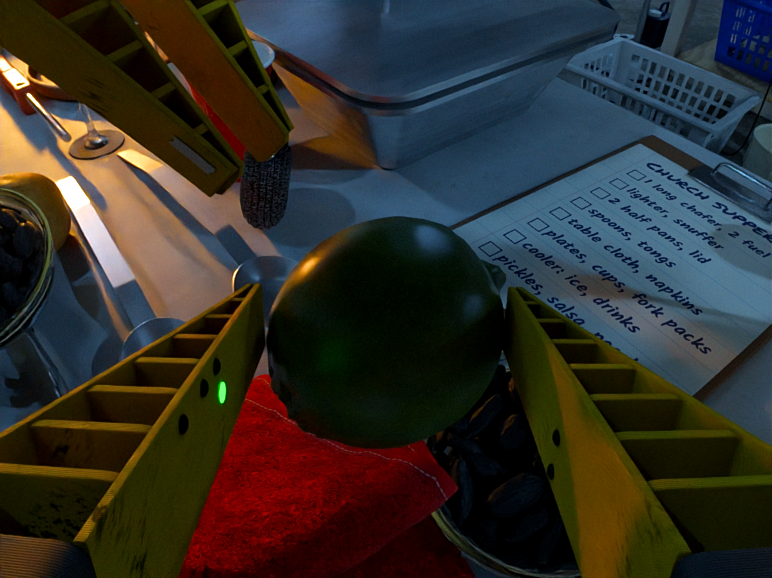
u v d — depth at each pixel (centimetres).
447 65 44.3
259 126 15.3
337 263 14.4
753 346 38.2
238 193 51.1
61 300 41.7
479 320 14.3
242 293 15.2
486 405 28.3
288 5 52.6
